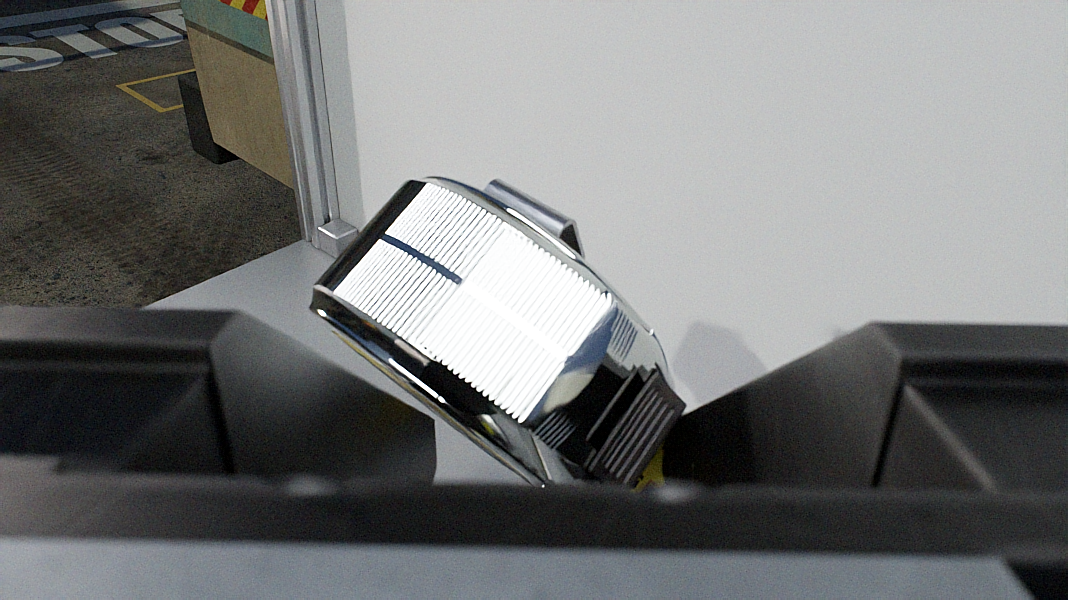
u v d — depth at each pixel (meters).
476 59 0.510
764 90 0.384
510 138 0.522
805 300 0.422
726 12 0.379
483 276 0.100
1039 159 0.317
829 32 0.350
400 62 0.564
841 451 0.054
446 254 0.103
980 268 0.352
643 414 0.111
